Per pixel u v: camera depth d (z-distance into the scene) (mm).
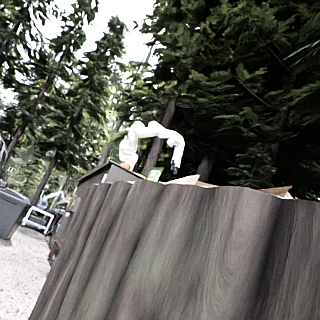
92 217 195
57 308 176
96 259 161
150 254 123
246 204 100
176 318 102
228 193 107
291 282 85
